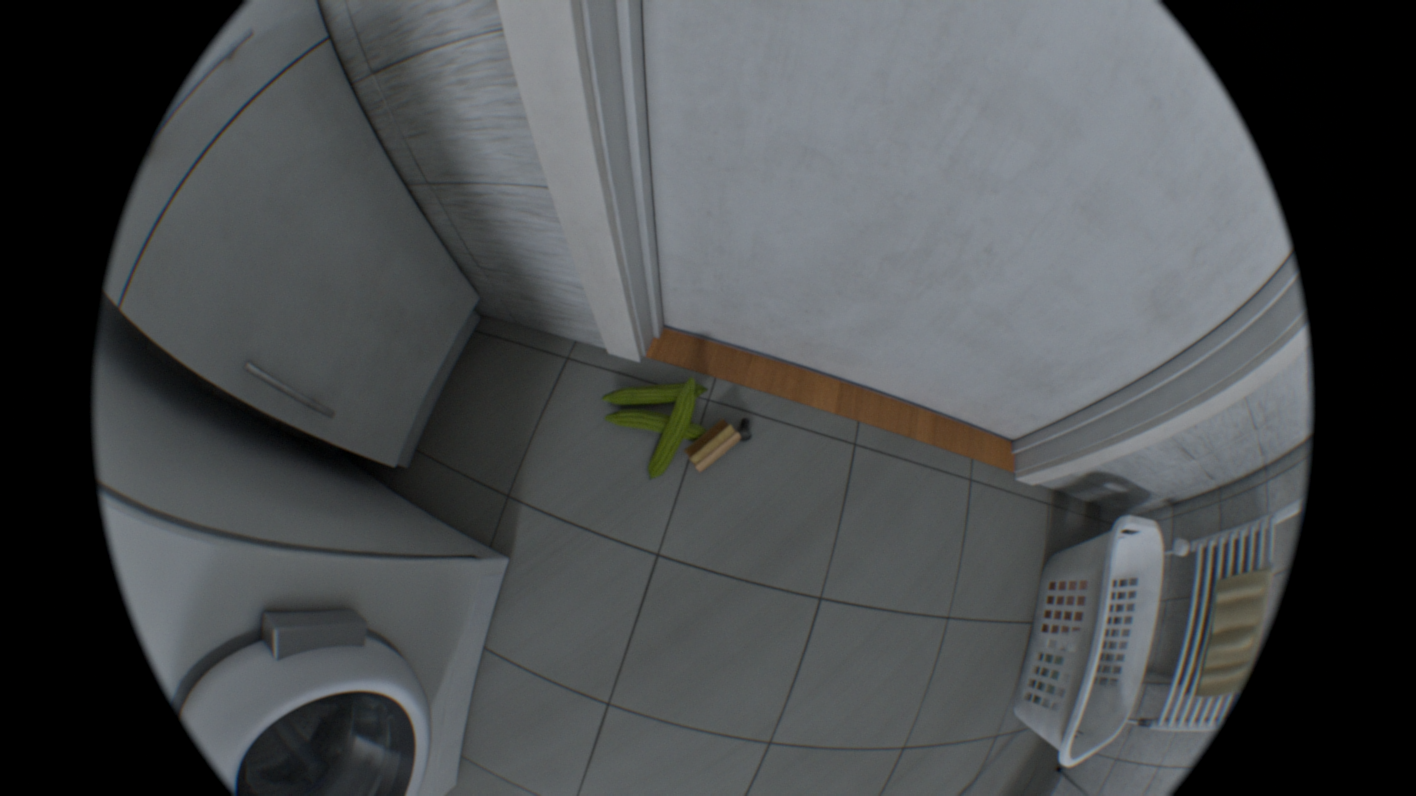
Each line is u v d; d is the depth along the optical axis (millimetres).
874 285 478
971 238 341
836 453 690
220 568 77
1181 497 399
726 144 351
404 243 428
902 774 442
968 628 563
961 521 646
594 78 236
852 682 534
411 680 258
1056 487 653
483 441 668
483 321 765
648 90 304
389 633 275
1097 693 355
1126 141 121
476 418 684
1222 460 211
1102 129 134
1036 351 442
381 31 141
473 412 688
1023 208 270
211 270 121
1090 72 95
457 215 442
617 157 339
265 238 188
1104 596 354
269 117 108
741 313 648
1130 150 125
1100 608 351
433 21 152
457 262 571
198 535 63
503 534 609
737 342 742
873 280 471
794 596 595
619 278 493
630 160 371
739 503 652
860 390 739
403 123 275
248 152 106
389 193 357
